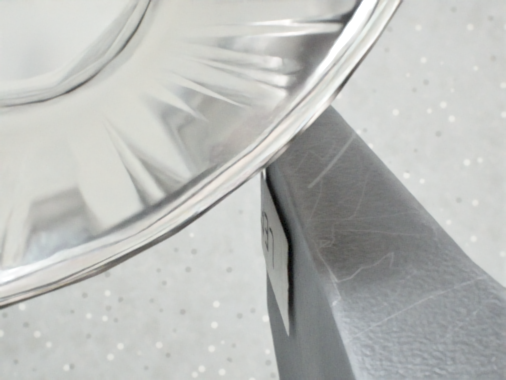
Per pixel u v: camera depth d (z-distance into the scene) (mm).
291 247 102
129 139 114
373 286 89
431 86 189
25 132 142
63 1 180
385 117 188
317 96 87
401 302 87
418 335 84
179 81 121
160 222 87
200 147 96
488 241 189
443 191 189
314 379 97
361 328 85
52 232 94
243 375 187
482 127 189
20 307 185
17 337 185
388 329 85
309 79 89
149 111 119
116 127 122
